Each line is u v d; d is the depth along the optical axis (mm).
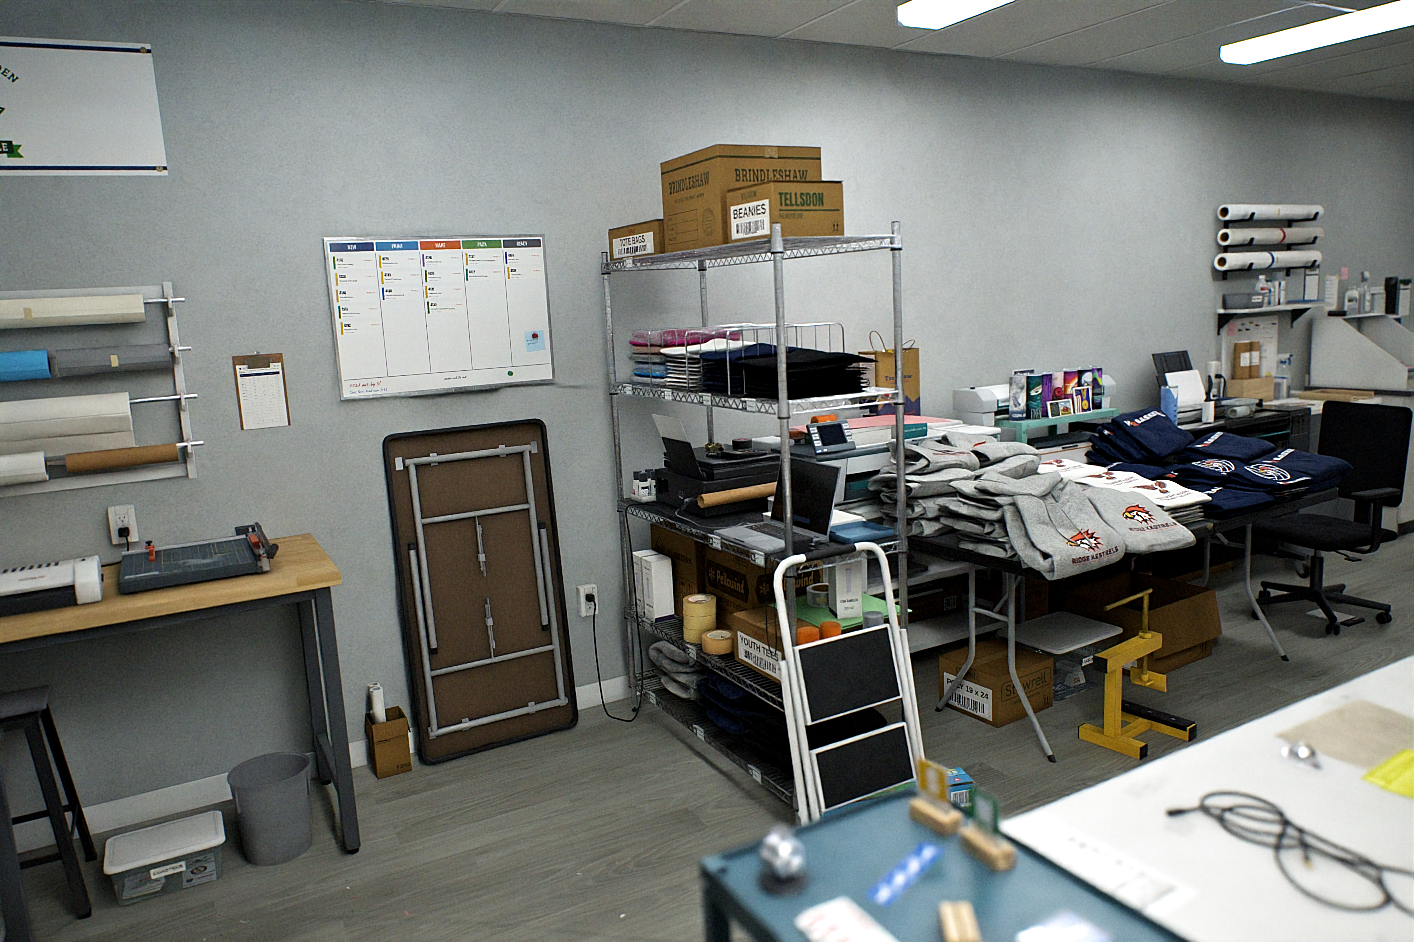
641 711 4004
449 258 3585
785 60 4179
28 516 3061
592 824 3149
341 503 3512
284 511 3423
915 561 4304
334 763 3003
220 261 3239
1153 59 4895
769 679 3420
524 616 3801
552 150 3736
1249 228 5828
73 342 3067
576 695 4039
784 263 4292
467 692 3700
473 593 3705
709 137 4048
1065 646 3850
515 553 3780
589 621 4036
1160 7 3951
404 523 3580
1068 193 5073
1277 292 5865
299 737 3534
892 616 2950
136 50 3056
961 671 3711
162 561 2970
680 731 3798
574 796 3336
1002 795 3192
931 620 4402
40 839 3169
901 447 2991
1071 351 5216
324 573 2890
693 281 4088
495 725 3753
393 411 3563
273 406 3363
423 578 3592
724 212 2991
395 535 3538
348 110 3374
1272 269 5982
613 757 3609
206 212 3203
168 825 3008
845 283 4460
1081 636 3953
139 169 3097
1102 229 5225
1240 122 5678
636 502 3805
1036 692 3777
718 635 3452
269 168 3277
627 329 3970
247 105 3224
